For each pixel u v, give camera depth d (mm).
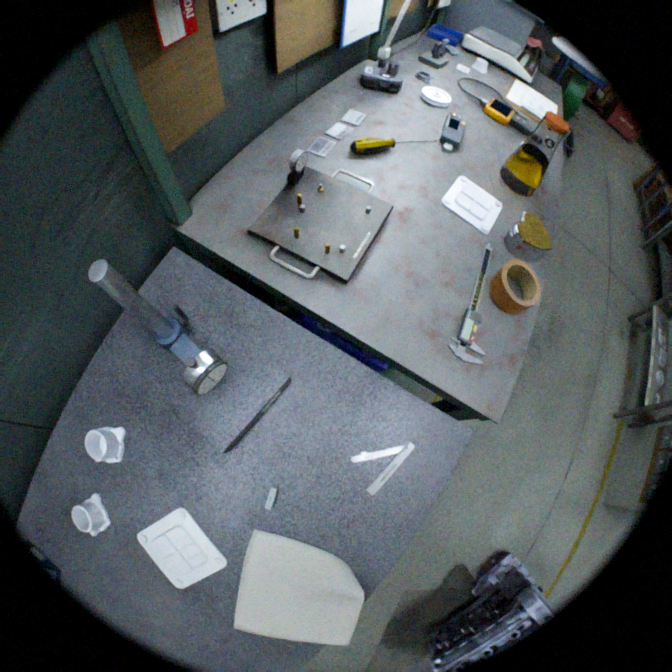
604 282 1620
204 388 394
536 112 830
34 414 459
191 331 484
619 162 2204
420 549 1132
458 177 667
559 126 458
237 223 595
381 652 930
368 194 603
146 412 477
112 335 514
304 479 460
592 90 2378
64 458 432
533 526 1150
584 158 2075
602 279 1626
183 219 580
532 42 1207
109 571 370
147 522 416
